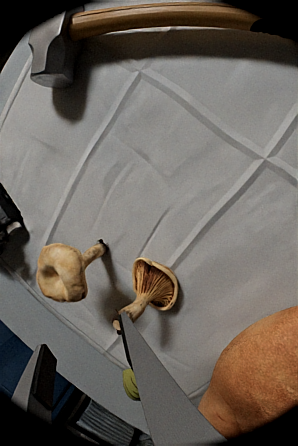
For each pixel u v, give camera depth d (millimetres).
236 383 178
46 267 179
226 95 186
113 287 264
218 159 201
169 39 186
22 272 301
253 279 218
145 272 222
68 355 319
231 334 239
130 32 192
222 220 213
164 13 155
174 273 239
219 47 177
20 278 305
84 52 208
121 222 241
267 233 205
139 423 322
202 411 215
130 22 166
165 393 63
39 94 232
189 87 193
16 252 295
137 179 225
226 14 143
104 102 216
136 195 230
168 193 220
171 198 221
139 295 204
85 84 216
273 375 160
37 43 173
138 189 228
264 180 195
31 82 231
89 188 242
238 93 183
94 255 221
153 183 222
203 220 218
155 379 69
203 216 217
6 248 299
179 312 249
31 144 249
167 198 222
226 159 199
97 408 1252
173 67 191
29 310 318
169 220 227
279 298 215
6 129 254
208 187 209
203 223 218
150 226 234
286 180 190
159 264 223
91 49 205
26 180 262
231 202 207
